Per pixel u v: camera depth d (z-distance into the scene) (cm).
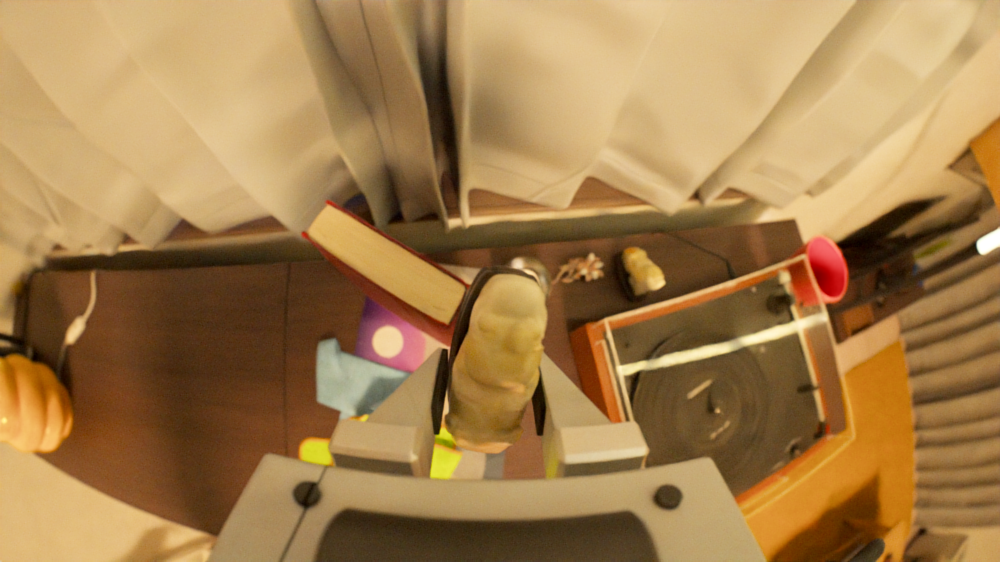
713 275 52.1
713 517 5.2
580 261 51.0
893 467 99.1
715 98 33.6
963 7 13.4
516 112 37.3
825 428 30.8
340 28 22.7
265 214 49.0
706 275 52.0
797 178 48.0
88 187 29.7
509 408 10.3
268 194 36.3
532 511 5.9
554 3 25.3
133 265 58.9
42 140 20.8
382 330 46.3
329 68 24.9
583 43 27.8
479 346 8.6
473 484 6.6
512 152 43.9
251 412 39.7
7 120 15.1
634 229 69.2
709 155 39.5
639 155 46.2
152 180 32.8
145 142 28.5
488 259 51.4
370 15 22.4
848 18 22.6
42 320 38.0
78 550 27.4
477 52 31.3
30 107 17.6
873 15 19.8
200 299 45.5
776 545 91.7
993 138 35.1
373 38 24.2
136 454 33.2
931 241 62.7
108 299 43.0
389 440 7.7
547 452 9.5
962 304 91.3
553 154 41.5
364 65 26.6
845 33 23.7
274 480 5.9
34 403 23.2
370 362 44.2
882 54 25.9
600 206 54.8
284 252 61.0
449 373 14.4
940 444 82.9
